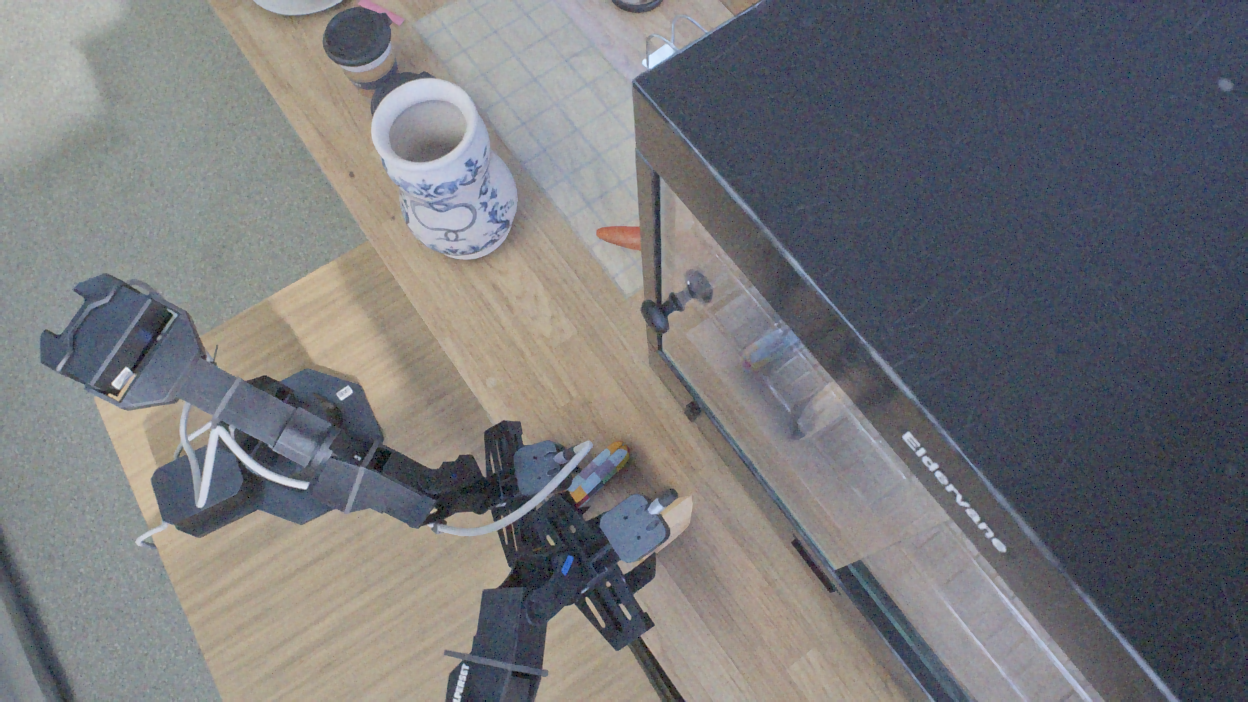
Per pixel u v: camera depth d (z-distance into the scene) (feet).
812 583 3.070
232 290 6.888
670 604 3.067
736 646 3.009
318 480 2.545
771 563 3.100
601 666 3.412
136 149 7.397
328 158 3.767
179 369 2.420
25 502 6.358
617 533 2.315
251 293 6.871
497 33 3.957
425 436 3.767
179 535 3.662
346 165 3.751
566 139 3.744
